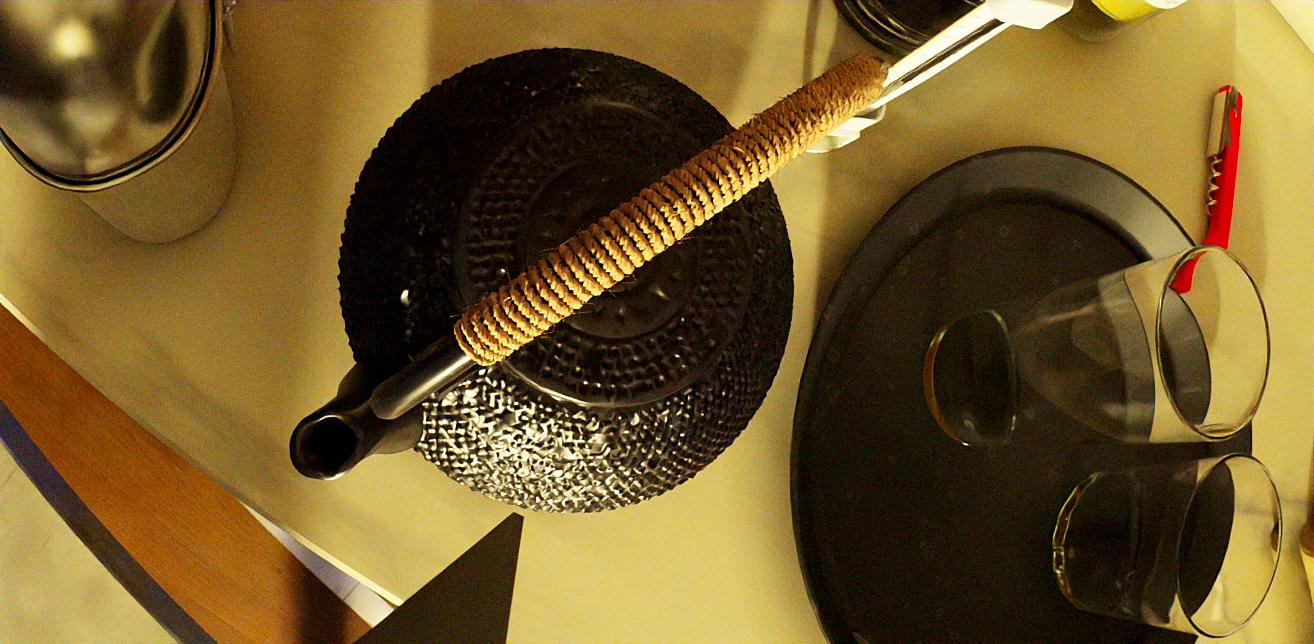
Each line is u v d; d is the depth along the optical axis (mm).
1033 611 422
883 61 252
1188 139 530
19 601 299
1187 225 514
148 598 333
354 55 372
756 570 385
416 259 282
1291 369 531
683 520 380
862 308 422
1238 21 578
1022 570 424
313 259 351
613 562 366
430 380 204
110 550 345
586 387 279
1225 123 529
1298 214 562
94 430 1060
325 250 353
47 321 307
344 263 300
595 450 290
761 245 320
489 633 89
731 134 209
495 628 91
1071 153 459
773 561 389
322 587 1129
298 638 1101
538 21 402
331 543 331
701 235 298
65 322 310
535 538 358
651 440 296
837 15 454
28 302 305
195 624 367
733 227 304
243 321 336
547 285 197
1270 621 488
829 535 395
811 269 422
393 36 379
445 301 280
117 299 320
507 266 277
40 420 1032
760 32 438
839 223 431
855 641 129
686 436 304
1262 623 485
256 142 351
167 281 328
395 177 293
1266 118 568
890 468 411
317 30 368
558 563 359
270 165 351
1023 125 482
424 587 91
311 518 330
